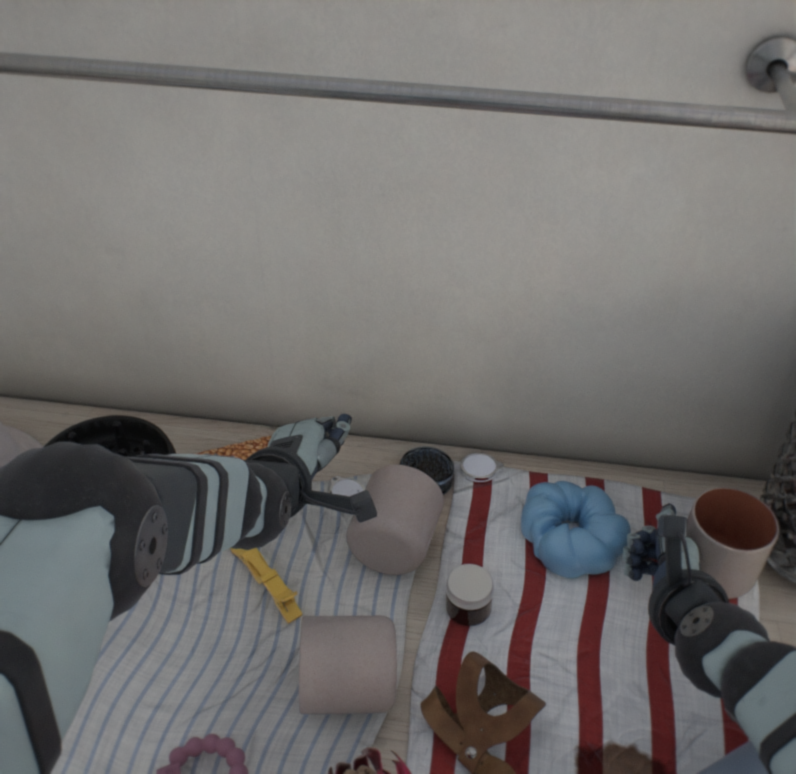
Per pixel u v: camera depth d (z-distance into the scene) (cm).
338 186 82.7
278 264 89.4
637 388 93.7
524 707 74.0
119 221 88.6
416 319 91.7
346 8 71.9
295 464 78.1
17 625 33.7
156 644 82.4
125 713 77.3
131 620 84.2
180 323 96.3
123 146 83.0
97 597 38.7
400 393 98.7
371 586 87.5
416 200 82.6
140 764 74.0
